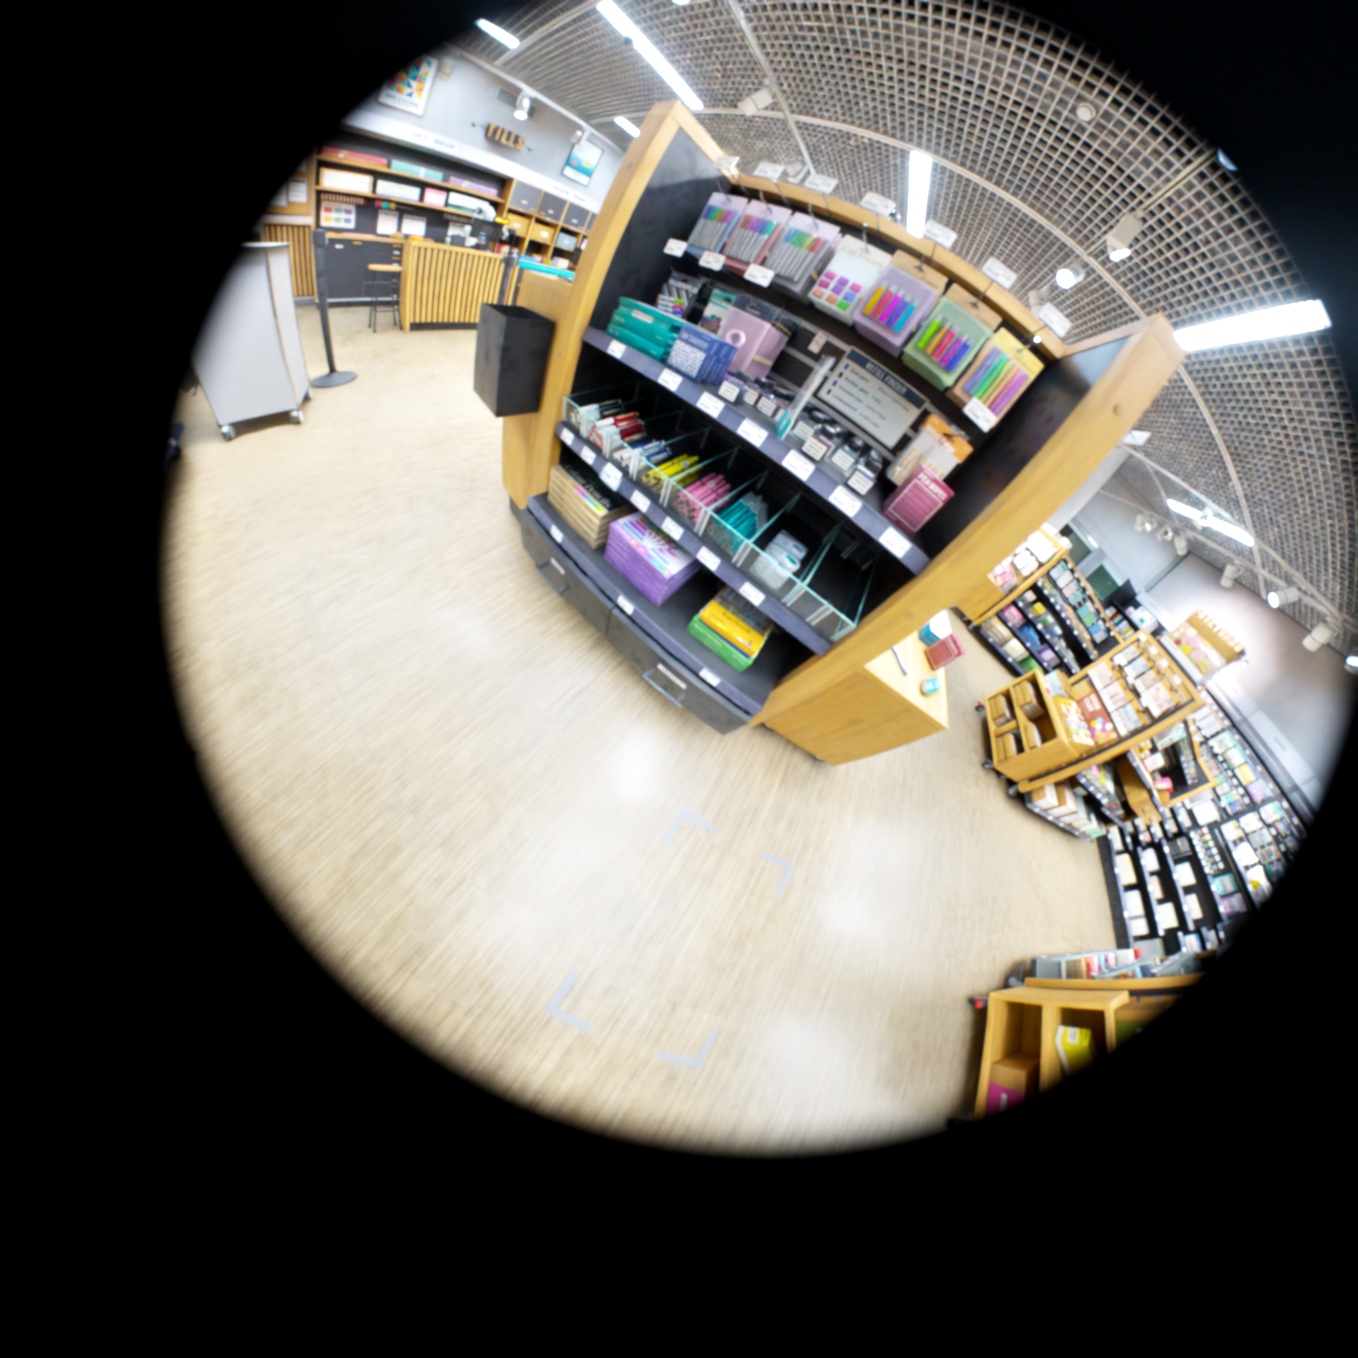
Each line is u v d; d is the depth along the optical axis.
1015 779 1.172
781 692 0.666
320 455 0.393
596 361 0.568
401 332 1.099
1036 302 1.122
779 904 0.487
